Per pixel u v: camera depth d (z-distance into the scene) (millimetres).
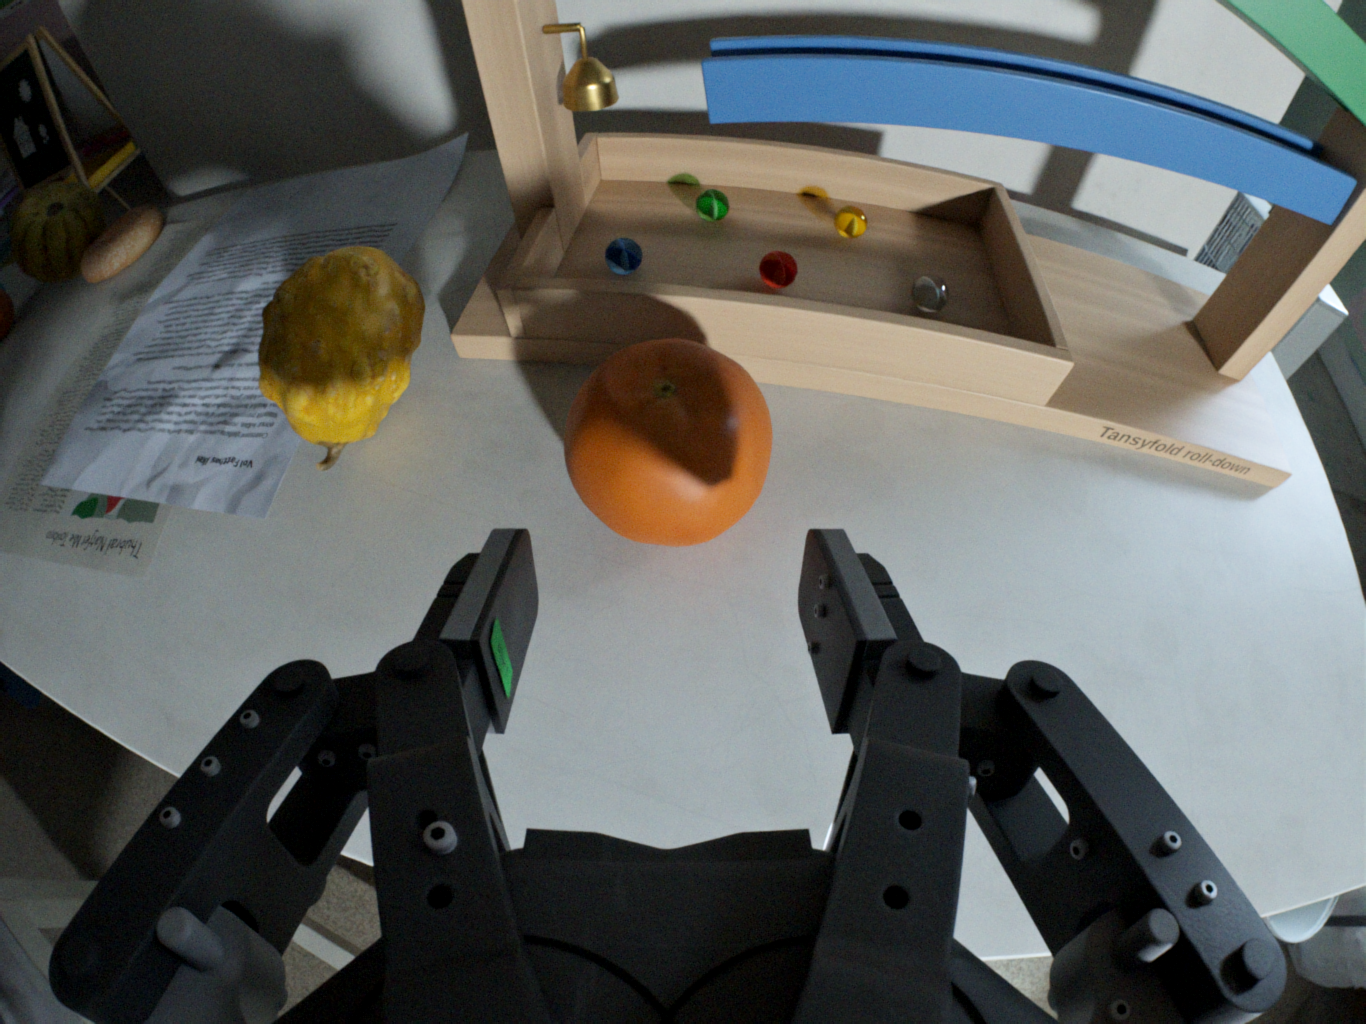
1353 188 100
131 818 798
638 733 163
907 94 151
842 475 199
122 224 317
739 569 185
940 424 209
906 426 208
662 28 269
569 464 165
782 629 176
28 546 201
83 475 218
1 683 641
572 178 229
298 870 63
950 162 312
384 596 185
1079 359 207
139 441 224
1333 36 62
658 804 154
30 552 199
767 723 163
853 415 211
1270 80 165
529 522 195
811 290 224
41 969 203
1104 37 200
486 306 227
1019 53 143
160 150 339
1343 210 110
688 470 150
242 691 169
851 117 164
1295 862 118
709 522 160
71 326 292
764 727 162
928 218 251
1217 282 262
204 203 346
